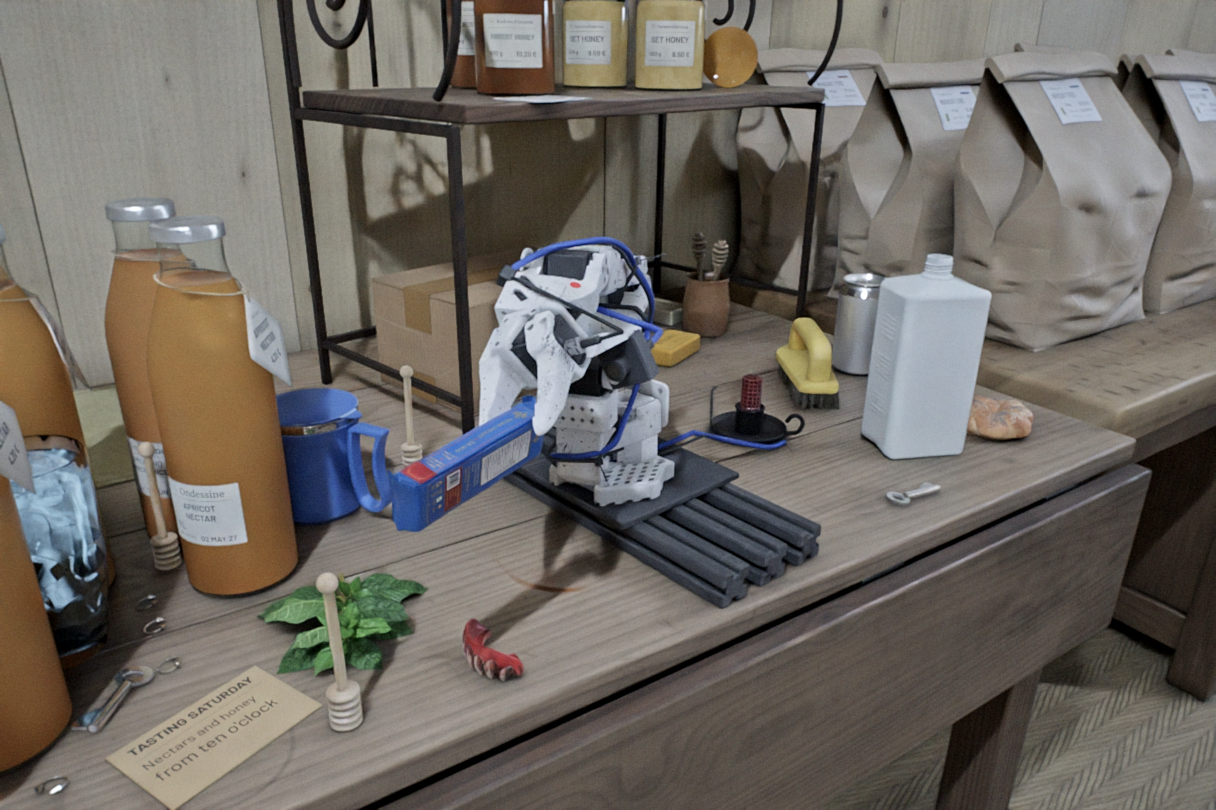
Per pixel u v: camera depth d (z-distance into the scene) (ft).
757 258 5.126
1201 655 5.567
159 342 2.019
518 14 2.949
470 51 3.389
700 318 4.278
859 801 4.850
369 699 1.921
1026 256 4.006
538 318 1.904
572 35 3.638
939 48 5.929
